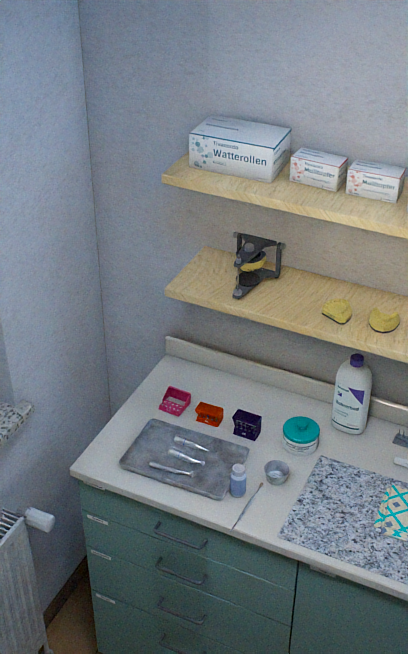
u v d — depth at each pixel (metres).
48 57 2.073
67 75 2.164
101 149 2.331
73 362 2.582
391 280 2.159
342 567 1.972
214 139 1.959
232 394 2.447
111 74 2.191
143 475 2.198
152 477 2.181
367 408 2.274
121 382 2.800
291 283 2.204
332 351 2.360
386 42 1.850
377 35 1.850
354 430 2.303
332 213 1.860
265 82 2.020
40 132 2.123
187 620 2.324
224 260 2.290
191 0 1.991
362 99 1.941
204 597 2.293
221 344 2.522
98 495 2.254
